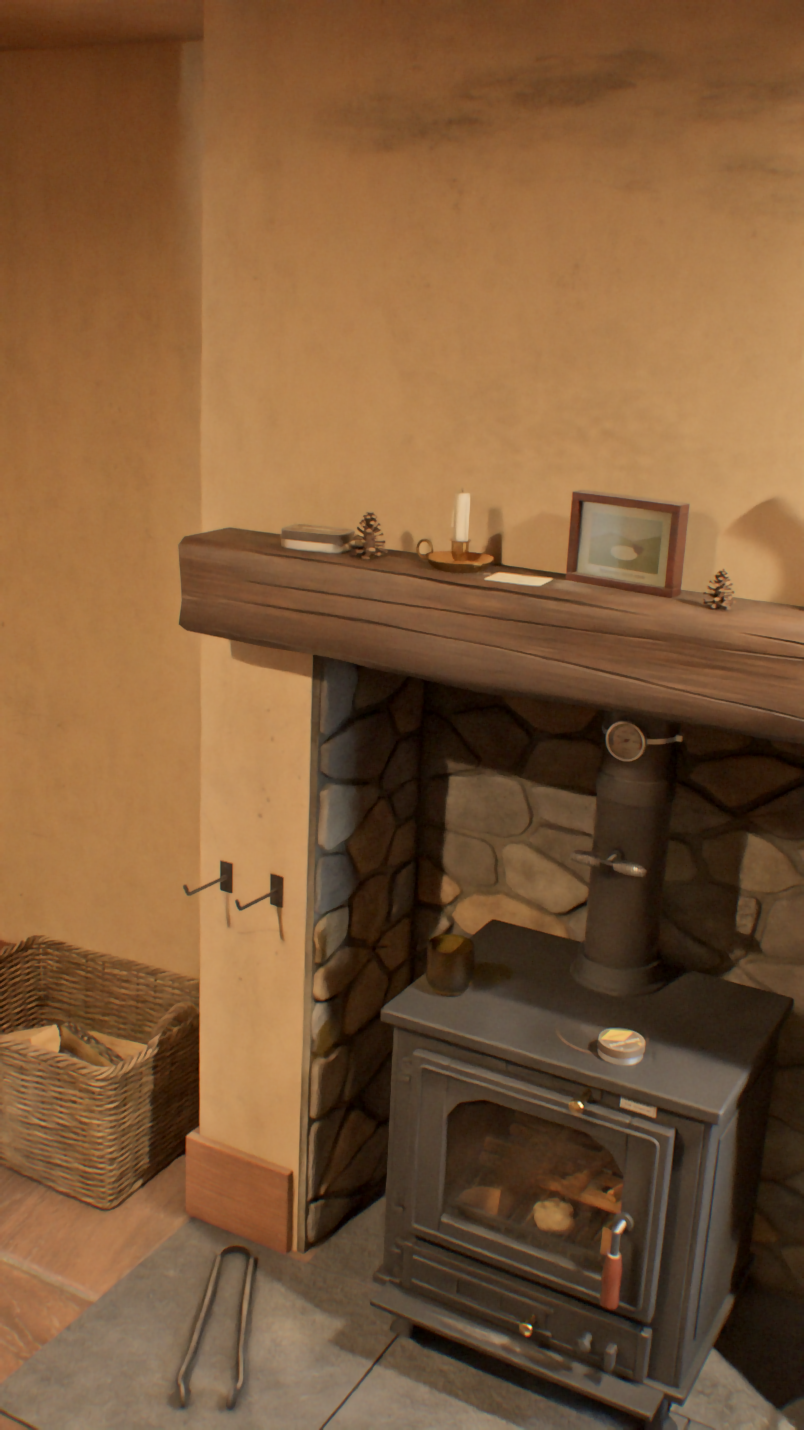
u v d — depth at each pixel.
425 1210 2.358
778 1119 2.594
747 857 2.499
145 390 2.950
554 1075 2.200
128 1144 2.836
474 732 2.702
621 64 1.918
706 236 1.917
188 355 2.877
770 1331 2.561
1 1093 2.873
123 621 3.123
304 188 2.195
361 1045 2.759
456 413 2.158
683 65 1.879
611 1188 2.561
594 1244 2.396
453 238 2.095
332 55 2.120
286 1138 2.673
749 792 2.462
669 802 2.332
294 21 2.138
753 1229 2.663
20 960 3.226
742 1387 2.424
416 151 2.091
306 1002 2.577
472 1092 2.255
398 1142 2.388
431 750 2.761
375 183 2.135
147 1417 2.304
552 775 2.646
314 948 2.548
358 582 2.152
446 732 2.737
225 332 2.326
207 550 2.270
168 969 3.301
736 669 1.900
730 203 1.891
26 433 3.135
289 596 2.214
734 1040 2.264
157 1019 3.145
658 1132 2.106
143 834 3.241
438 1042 2.299
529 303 2.061
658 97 1.905
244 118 2.217
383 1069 2.869
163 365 2.913
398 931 2.829
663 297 1.964
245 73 2.198
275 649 2.424
